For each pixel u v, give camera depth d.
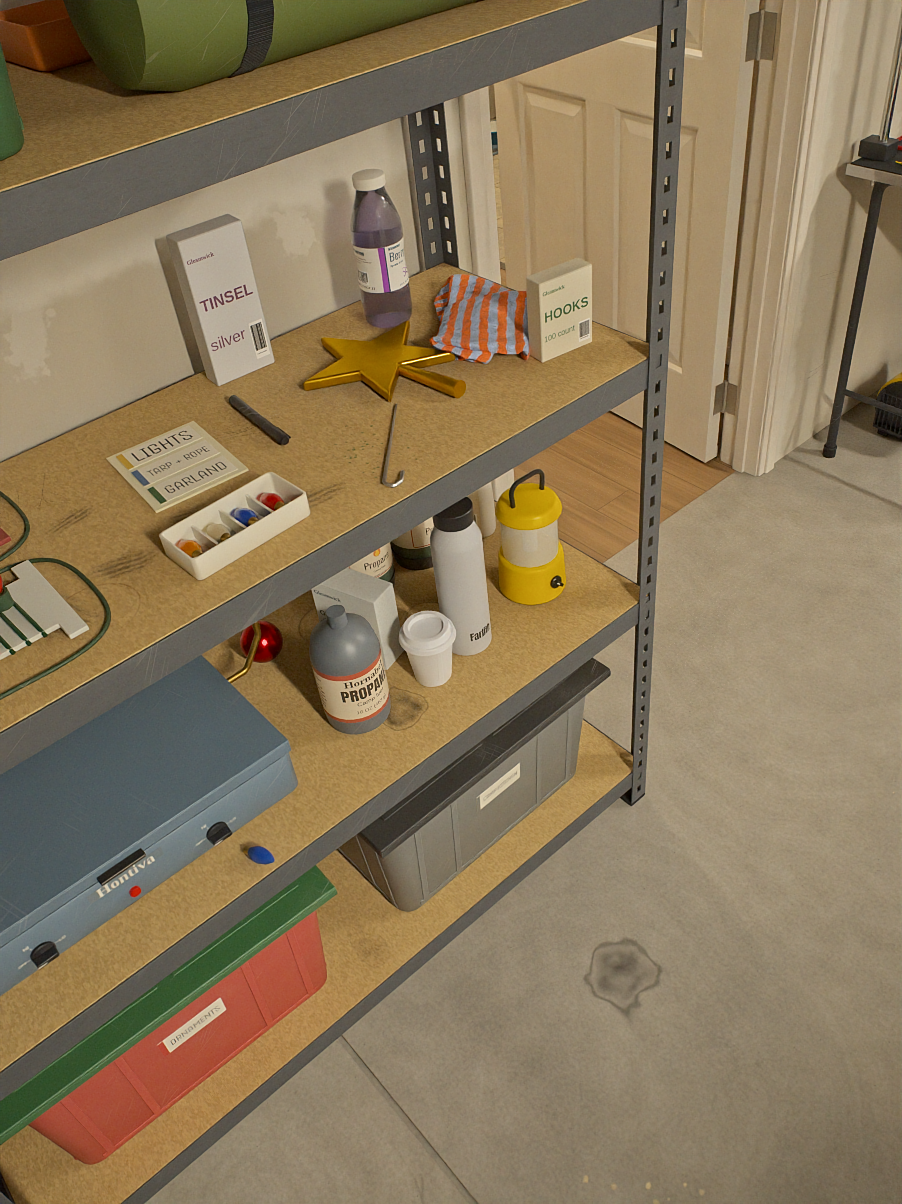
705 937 1.713
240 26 0.800
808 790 1.916
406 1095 1.564
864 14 2.051
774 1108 1.499
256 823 1.330
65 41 0.939
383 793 1.351
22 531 1.136
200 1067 1.477
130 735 1.328
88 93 0.873
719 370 2.550
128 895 1.232
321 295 1.489
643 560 1.519
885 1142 1.451
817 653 2.178
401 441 1.201
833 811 1.876
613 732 2.067
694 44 2.143
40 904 1.146
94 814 1.235
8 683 0.950
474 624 1.484
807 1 1.944
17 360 1.237
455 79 0.900
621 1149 1.477
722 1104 1.511
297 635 1.597
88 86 0.892
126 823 1.220
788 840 1.839
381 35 0.930
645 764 1.879
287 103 0.805
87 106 0.841
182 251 1.220
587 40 0.981
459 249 1.625
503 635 1.552
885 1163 1.431
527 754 1.675
